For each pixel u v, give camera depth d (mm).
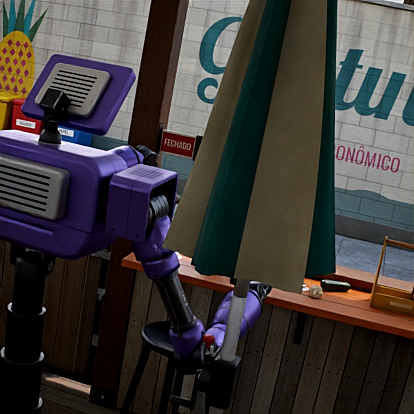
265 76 1605
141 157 3090
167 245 1781
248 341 3423
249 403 3475
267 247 1658
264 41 1588
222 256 1660
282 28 1606
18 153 2172
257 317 2549
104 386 3654
